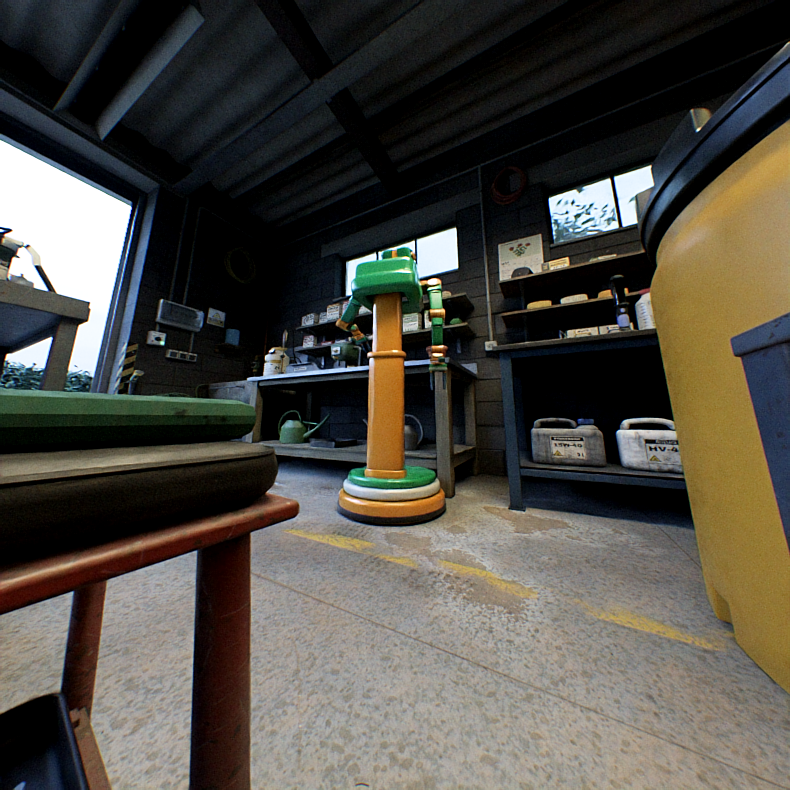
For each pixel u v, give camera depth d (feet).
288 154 7.909
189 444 0.430
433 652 1.397
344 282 9.227
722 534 1.482
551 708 1.129
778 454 0.382
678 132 1.631
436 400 4.439
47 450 0.347
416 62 5.782
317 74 5.262
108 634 1.508
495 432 5.860
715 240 1.424
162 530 0.338
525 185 6.453
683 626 1.576
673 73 5.485
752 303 1.266
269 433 7.431
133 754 0.971
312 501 3.918
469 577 2.056
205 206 8.645
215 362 8.485
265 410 7.387
